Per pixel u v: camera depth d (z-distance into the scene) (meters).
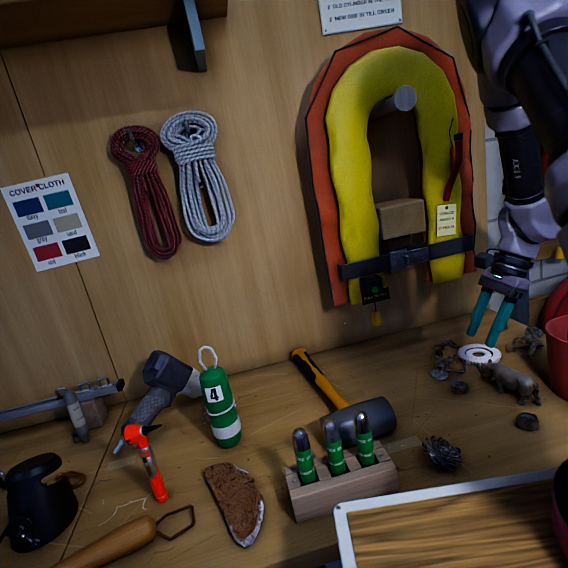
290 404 0.866
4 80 0.784
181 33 0.817
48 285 0.904
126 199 0.884
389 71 0.803
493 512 0.384
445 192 0.881
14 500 0.623
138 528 0.572
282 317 1.030
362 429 0.573
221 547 0.559
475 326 0.785
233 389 0.975
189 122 0.826
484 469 0.603
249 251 0.967
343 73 0.798
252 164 0.913
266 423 0.817
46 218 0.865
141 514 0.645
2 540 0.647
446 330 1.062
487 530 0.367
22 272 0.886
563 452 0.605
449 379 0.844
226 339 1.019
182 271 0.951
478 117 0.980
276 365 1.053
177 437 0.828
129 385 1.005
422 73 0.815
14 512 0.622
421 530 0.380
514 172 0.623
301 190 0.950
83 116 0.826
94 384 0.987
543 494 0.392
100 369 0.980
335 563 0.559
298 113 0.901
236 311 1.003
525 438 0.646
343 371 0.958
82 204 0.871
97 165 0.855
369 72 0.795
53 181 0.848
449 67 0.843
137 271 0.931
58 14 0.677
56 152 0.834
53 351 0.947
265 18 0.837
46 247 0.881
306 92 0.892
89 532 0.629
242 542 0.546
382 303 1.073
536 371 0.814
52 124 0.819
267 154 0.913
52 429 0.954
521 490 0.401
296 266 0.999
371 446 0.586
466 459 0.628
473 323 0.782
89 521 0.651
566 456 0.597
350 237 0.886
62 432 0.932
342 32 0.869
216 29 0.826
